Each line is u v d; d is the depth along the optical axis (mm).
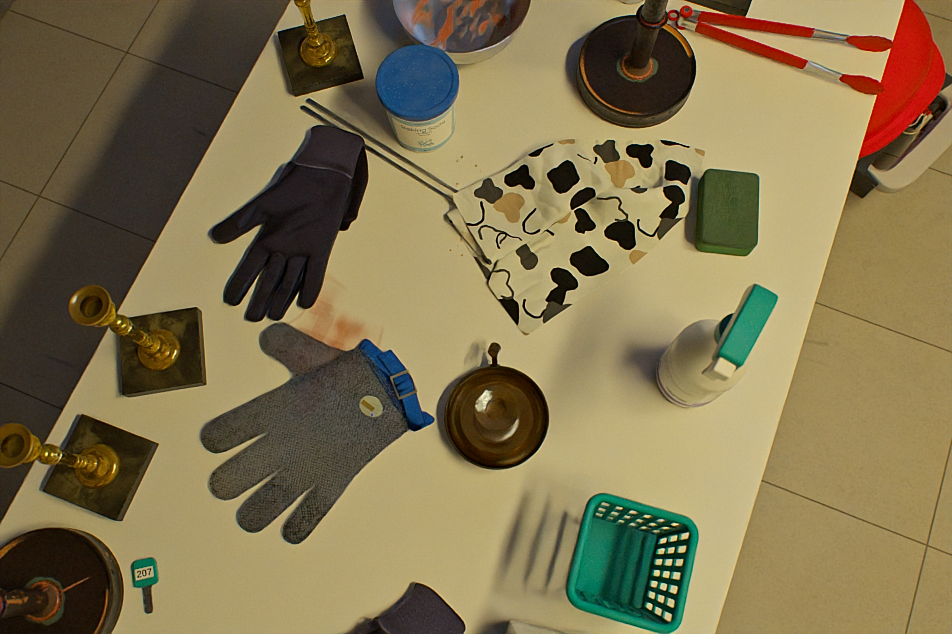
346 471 873
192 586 850
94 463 846
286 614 841
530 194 955
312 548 859
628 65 985
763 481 1598
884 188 1552
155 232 1770
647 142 991
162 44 1909
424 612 823
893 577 1543
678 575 847
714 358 687
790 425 1629
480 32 1034
